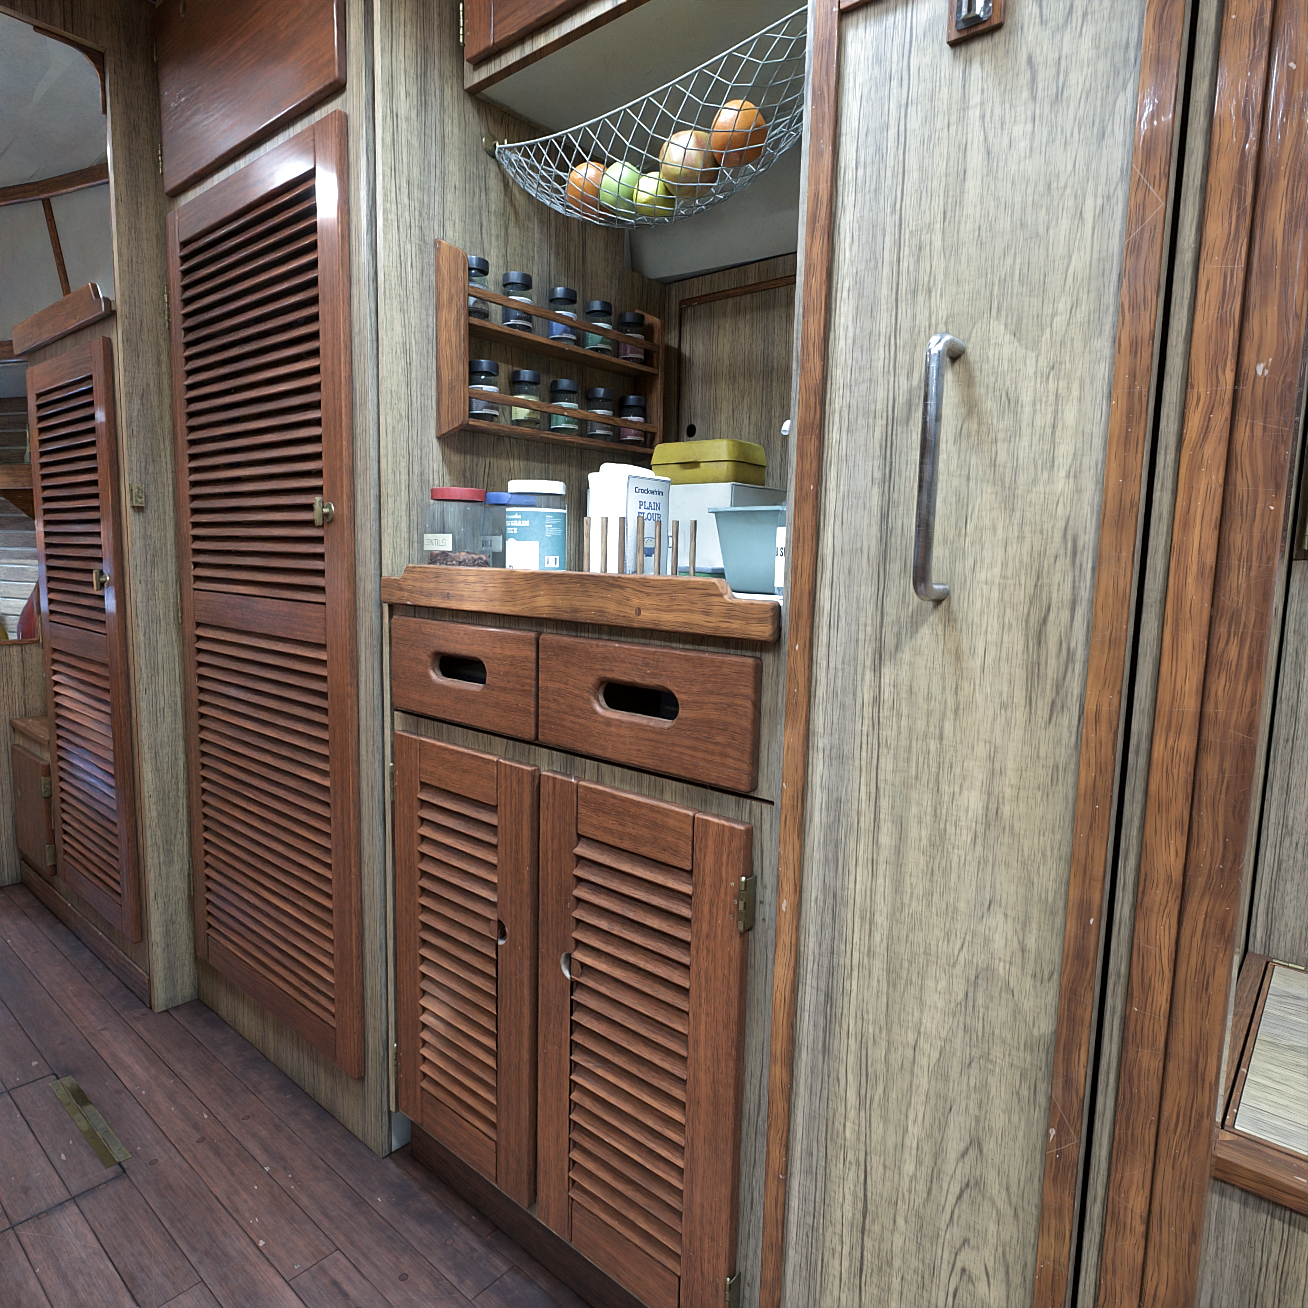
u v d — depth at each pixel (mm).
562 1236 1009
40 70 1755
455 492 1130
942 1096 676
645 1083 909
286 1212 1193
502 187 1250
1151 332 538
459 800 1090
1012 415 602
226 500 1455
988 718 629
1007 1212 648
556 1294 1072
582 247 1381
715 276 1468
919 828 671
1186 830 559
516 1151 1056
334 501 1212
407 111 1122
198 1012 1695
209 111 1374
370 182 1133
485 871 1059
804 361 700
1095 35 550
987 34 593
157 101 1538
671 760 840
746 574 966
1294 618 1011
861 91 656
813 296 690
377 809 1235
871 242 660
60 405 1758
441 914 1141
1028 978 624
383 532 1165
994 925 638
